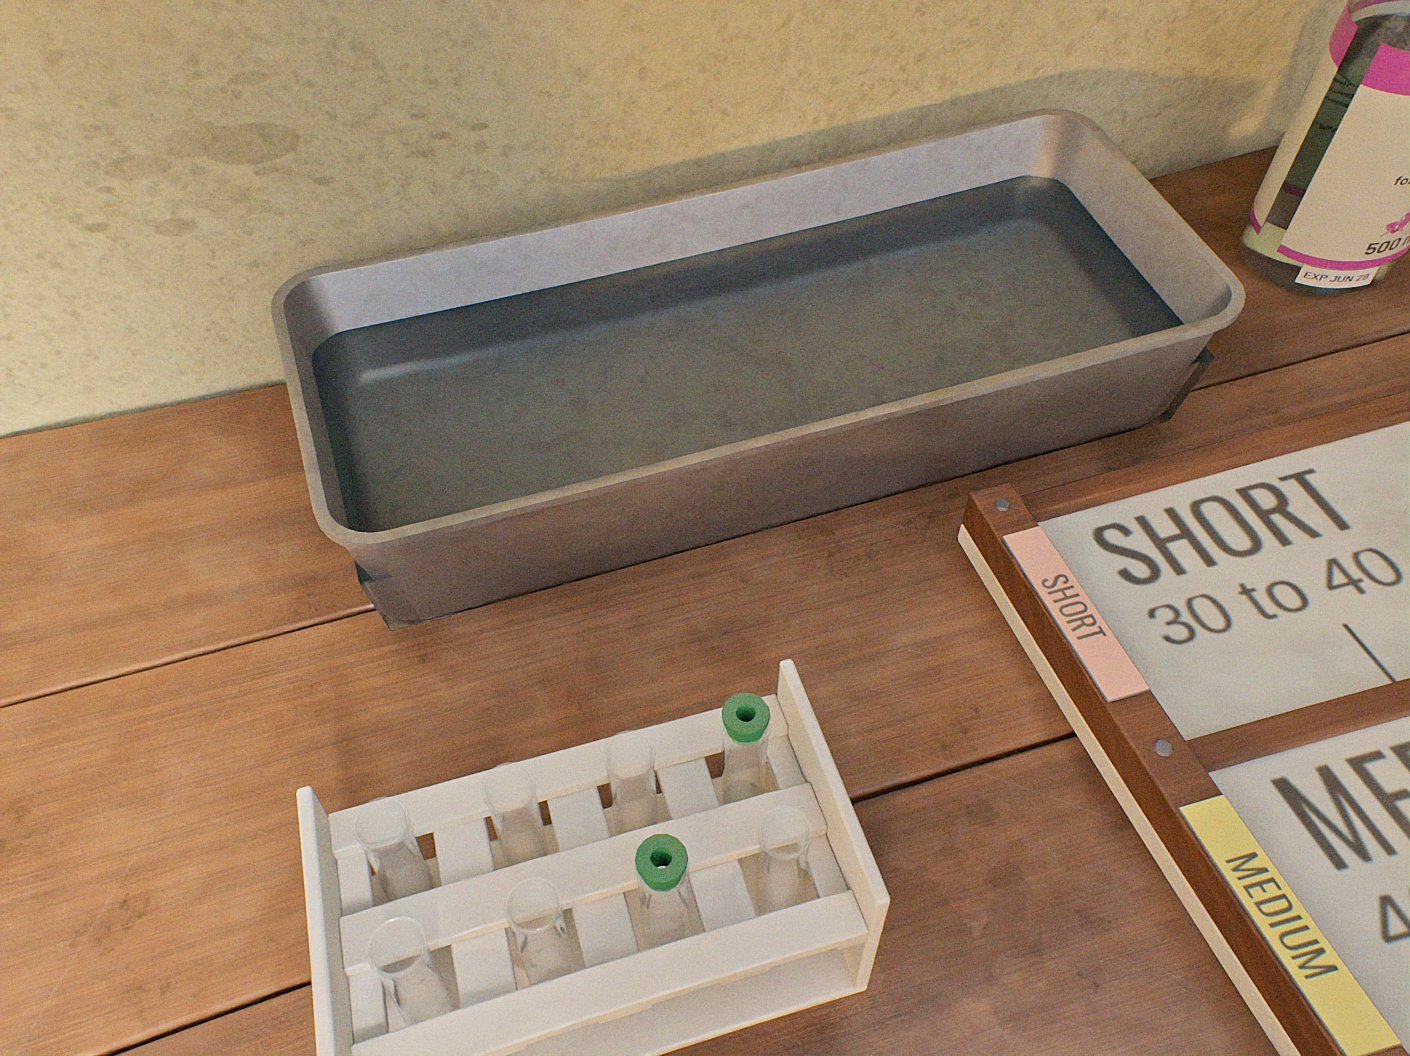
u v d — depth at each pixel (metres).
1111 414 0.587
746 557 0.565
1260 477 0.574
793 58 0.615
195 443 0.612
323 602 0.553
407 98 0.567
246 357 0.645
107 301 0.599
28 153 0.539
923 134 0.676
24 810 0.495
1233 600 0.533
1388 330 0.647
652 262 0.622
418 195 0.605
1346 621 0.526
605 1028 0.435
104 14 0.508
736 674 0.527
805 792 0.429
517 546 0.516
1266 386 0.626
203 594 0.556
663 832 0.421
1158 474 0.565
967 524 0.554
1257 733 0.485
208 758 0.507
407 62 0.556
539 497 0.490
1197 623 0.526
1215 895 0.442
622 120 0.609
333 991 0.375
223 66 0.534
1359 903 0.455
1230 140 0.757
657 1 0.571
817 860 0.421
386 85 0.560
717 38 0.594
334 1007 0.371
